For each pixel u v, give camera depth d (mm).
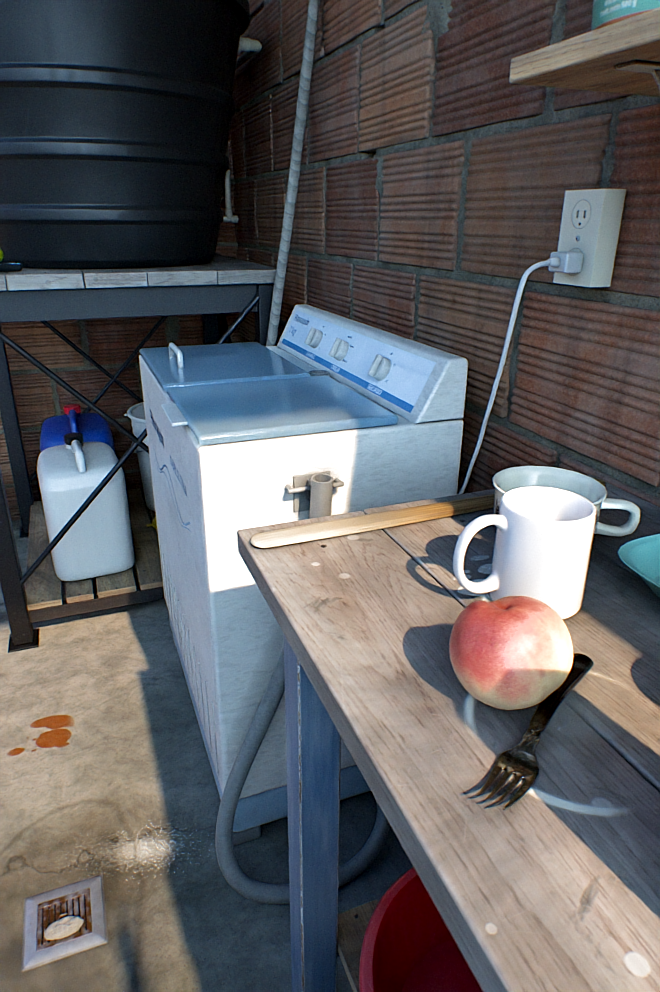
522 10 912
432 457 1079
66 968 1062
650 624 565
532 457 1029
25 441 2533
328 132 1586
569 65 586
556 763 421
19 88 1439
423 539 713
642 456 824
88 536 1916
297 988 977
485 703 451
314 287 1813
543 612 444
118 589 1920
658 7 535
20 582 1787
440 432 1066
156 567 2039
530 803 392
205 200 1771
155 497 1676
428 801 393
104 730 1555
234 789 1110
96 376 2538
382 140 1335
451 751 430
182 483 1145
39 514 2398
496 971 306
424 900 911
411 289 1308
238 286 1723
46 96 1448
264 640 1093
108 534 1940
